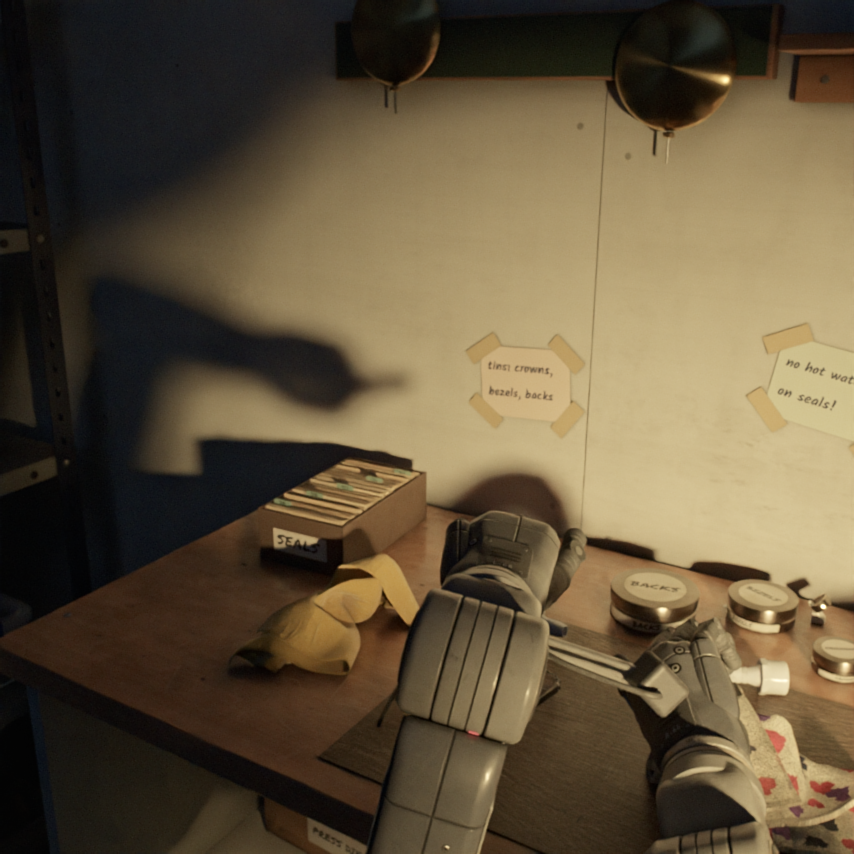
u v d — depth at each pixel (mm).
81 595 1599
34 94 1343
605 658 551
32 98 1342
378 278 1221
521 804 725
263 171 1272
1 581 1869
